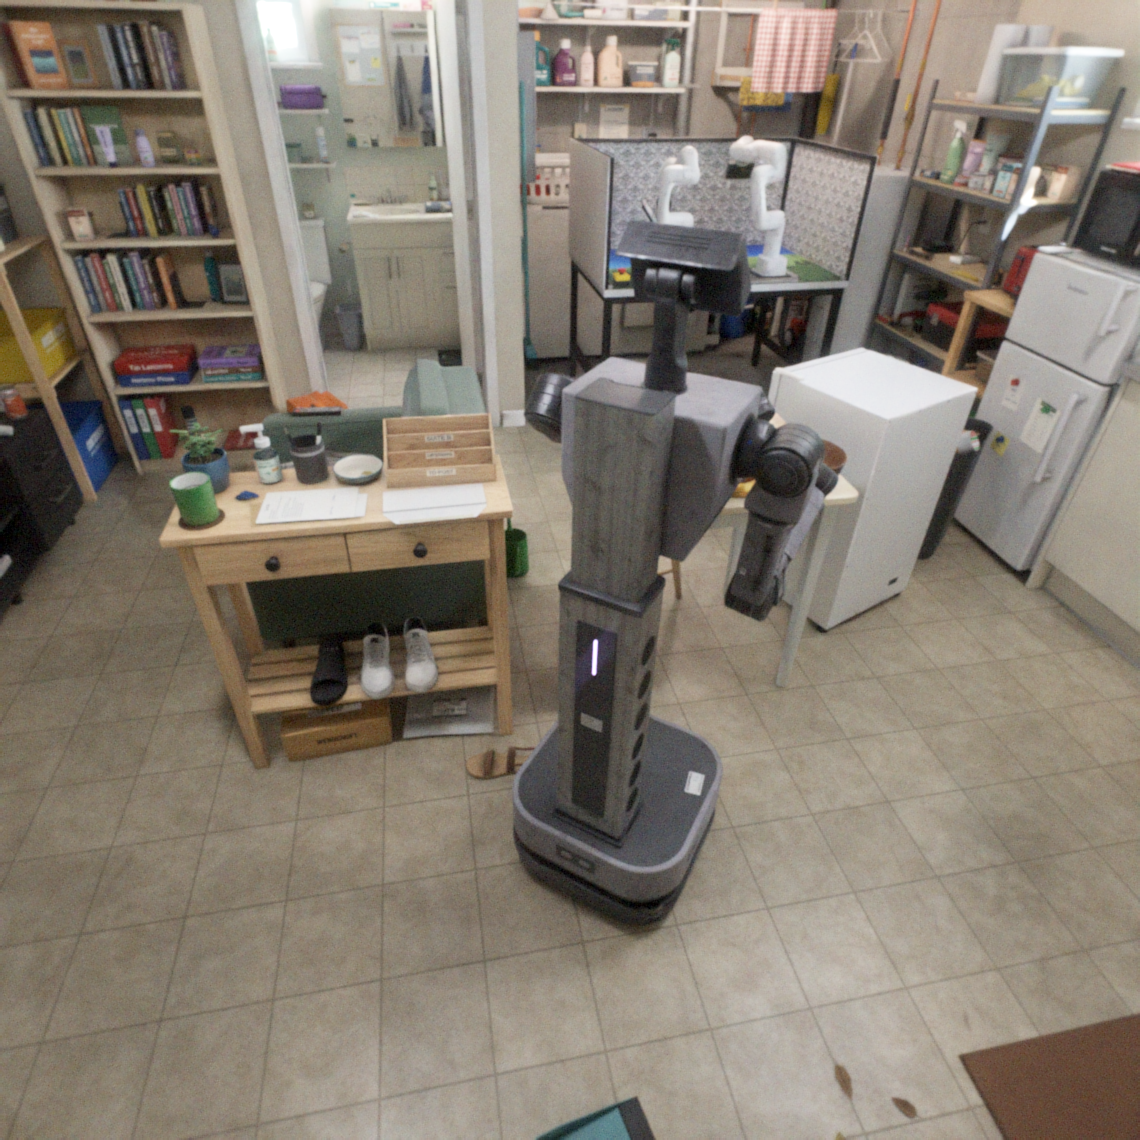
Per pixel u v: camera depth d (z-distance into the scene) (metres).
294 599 2.204
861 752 2.154
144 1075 1.453
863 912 1.752
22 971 1.612
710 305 1.182
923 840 1.915
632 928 1.711
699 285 1.114
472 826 1.929
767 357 4.939
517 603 2.708
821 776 2.080
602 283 3.495
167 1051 1.488
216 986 1.592
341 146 4.575
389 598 2.270
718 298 1.164
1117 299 2.272
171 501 3.273
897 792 2.039
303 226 4.603
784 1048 1.510
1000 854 1.885
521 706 2.284
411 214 4.500
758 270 3.657
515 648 2.505
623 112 4.757
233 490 1.767
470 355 4.069
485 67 3.038
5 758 2.089
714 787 1.729
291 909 1.737
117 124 2.798
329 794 2.005
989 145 3.381
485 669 2.097
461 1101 1.425
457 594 2.309
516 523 3.164
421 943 1.676
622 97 4.708
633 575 1.208
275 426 2.565
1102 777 2.092
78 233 2.903
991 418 2.906
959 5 3.630
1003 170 3.068
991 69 3.101
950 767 2.113
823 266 3.927
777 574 1.446
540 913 1.738
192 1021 1.535
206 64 2.723
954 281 3.381
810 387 2.296
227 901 1.751
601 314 4.672
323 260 4.747
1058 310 2.551
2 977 1.601
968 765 2.120
